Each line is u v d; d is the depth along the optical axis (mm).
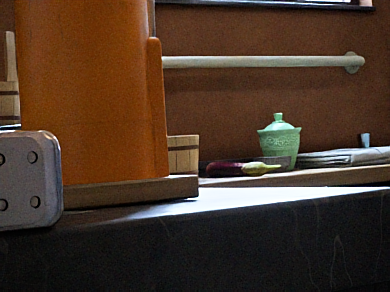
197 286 584
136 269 561
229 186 2560
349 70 3393
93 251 546
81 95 679
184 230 580
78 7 678
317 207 639
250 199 662
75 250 539
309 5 3281
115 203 674
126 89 690
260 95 3179
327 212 644
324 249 642
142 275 563
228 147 3101
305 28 3297
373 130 3462
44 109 686
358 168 2825
